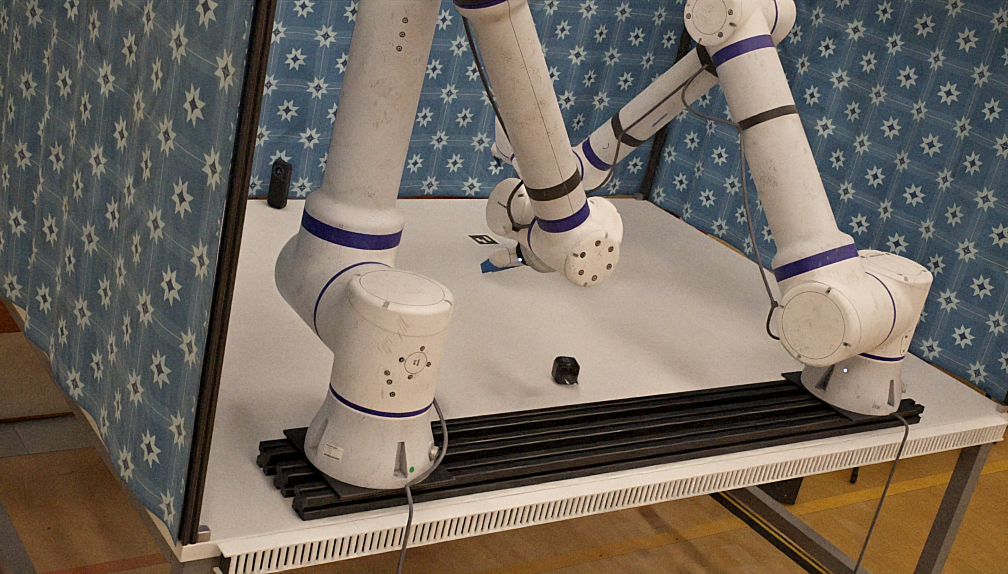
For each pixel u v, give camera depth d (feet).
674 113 9.123
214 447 6.716
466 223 10.808
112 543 10.008
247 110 5.135
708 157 11.861
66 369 6.869
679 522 12.105
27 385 11.204
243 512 6.226
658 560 11.419
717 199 11.846
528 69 6.203
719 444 7.825
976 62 9.664
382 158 6.485
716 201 11.857
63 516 10.196
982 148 9.603
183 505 5.841
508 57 6.143
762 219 11.377
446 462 6.941
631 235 11.435
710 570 11.446
